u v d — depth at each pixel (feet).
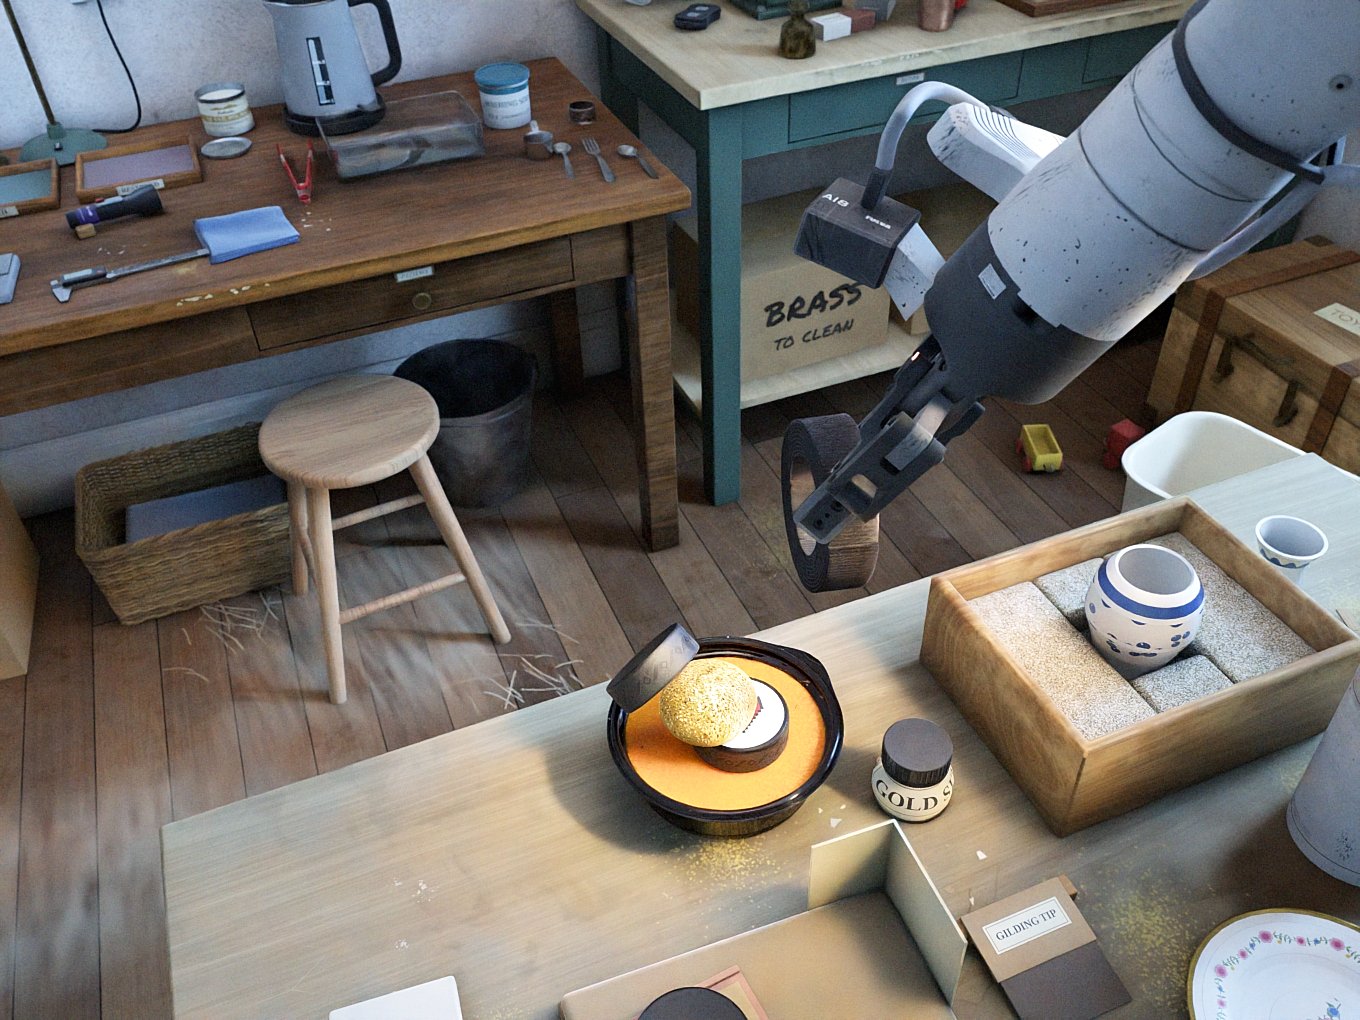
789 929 2.567
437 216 5.767
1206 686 2.871
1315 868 2.736
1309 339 7.011
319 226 5.730
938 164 9.273
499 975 2.606
